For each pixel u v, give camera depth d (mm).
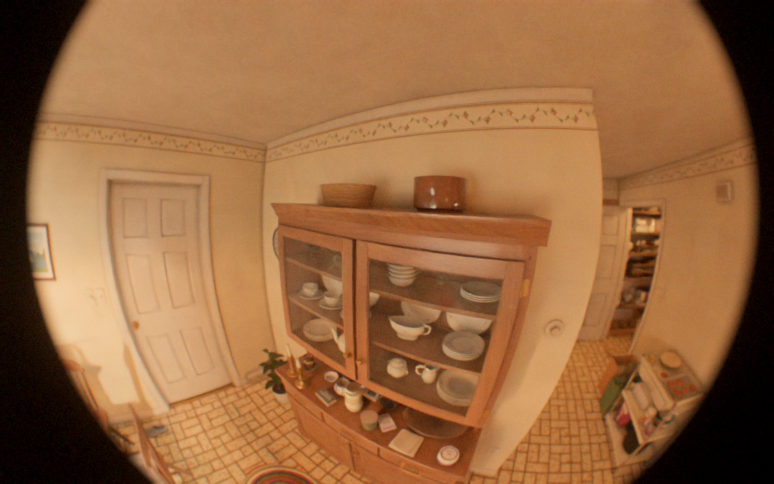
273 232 1637
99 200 479
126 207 720
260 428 892
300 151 1443
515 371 687
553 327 616
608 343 1612
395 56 614
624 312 1852
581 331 1965
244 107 921
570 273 621
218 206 1379
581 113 592
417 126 975
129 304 641
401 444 548
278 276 1612
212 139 1277
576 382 1243
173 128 955
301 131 1399
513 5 317
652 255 1493
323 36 496
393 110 1028
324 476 611
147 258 859
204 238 1258
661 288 825
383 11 407
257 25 390
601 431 498
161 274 948
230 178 1465
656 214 1643
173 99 629
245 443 680
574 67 461
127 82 333
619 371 857
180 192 1131
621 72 362
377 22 450
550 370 601
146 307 774
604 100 563
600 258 1954
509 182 767
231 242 1482
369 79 771
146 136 784
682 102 253
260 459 591
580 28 295
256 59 549
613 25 220
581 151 606
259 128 1284
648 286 1639
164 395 611
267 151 1737
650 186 1199
